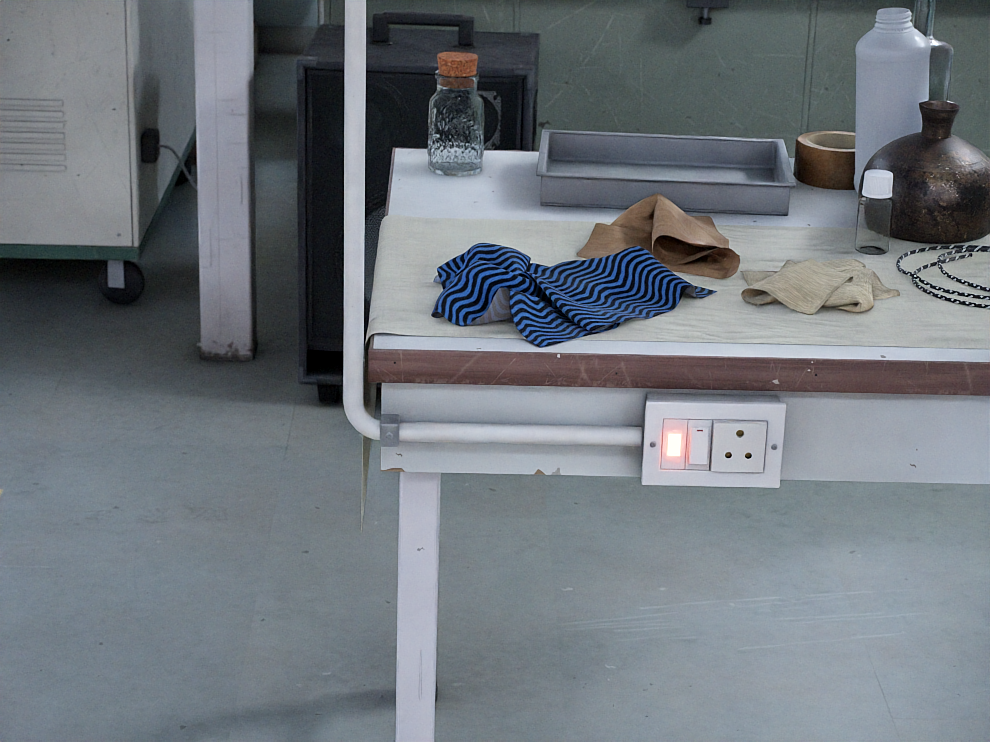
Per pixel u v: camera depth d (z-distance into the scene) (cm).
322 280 385.4
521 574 331.0
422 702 219.4
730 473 205.2
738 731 288.2
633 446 207.8
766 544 343.7
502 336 207.0
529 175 262.2
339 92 373.9
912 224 238.2
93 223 431.6
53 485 357.5
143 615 314.7
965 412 207.0
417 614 215.9
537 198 252.8
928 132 240.7
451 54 259.2
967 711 295.1
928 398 206.4
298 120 374.6
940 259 231.7
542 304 211.5
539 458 208.1
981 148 416.2
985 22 407.5
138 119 429.1
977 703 297.3
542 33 407.1
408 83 371.9
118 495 354.4
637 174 262.5
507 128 375.0
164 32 465.3
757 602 324.3
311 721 287.4
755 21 406.8
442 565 333.1
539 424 206.8
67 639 307.2
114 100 422.8
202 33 393.1
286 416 389.1
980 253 236.8
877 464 208.8
